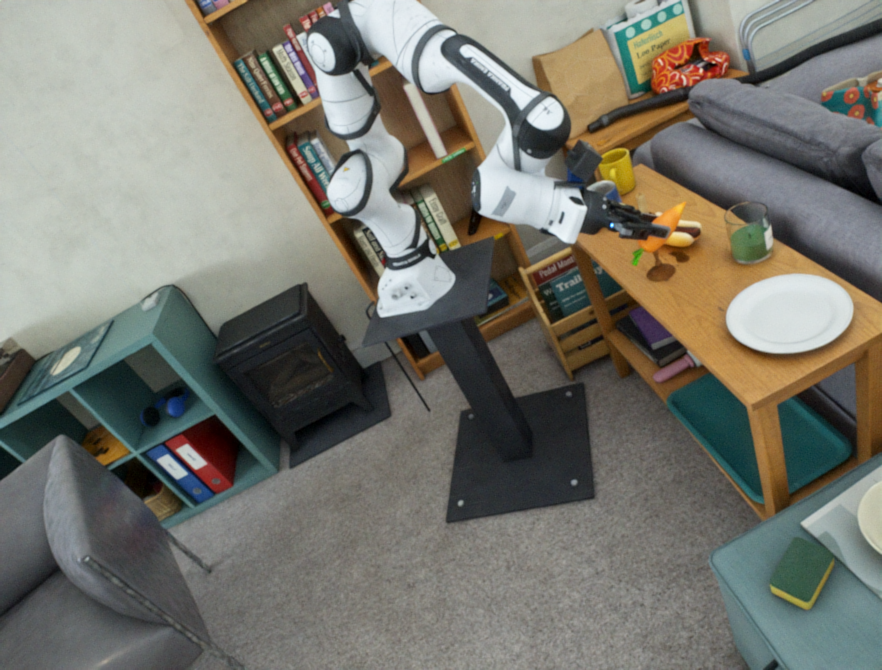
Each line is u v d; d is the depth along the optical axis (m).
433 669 1.485
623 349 1.780
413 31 0.996
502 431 1.803
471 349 1.611
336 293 2.476
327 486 2.177
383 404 2.394
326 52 1.051
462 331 1.575
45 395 1.975
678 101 2.013
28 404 1.976
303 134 2.019
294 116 1.830
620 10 2.174
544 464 1.819
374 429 2.315
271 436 2.456
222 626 1.872
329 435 2.387
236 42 1.925
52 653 1.361
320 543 1.976
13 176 1.978
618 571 1.483
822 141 1.137
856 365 1.011
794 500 1.222
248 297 2.399
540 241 2.574
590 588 1.479
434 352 2.385
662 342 1.670
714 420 1.454
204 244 2.254
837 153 1.125
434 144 1.971
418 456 2.096
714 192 1.402
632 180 1.559
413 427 2.226
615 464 1.728
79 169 2.020
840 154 1.117
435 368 2.447
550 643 1.416
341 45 1.040
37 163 1.977
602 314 1.824
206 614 1.939
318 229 2.326
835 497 0.996
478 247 1.618
